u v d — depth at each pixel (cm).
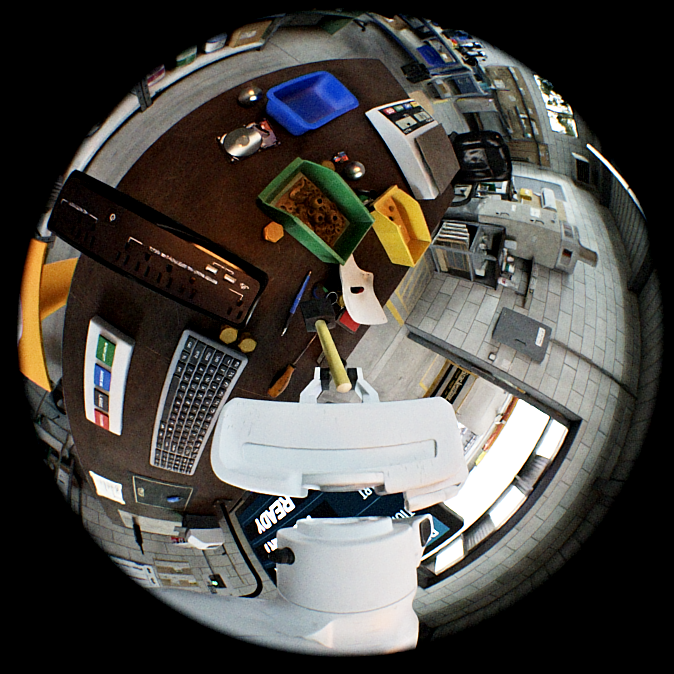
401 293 206.1
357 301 41.3
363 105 22.0
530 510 48.7
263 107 14.2
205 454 34.3
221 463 8.6
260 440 11.1
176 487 29.3
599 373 52.5
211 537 30.7
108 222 5.2
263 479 8.2
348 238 33.4
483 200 158.1
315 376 17.3
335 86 13.8
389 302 198.7
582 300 85.8
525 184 175.2
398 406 14.0
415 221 41.2
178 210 16.9
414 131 25.5
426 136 25.7
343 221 33.3
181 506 31.3
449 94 89.6
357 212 30.6
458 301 199.0
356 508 18.8
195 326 25.8
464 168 95.9
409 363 291.6
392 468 10.0
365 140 28.0
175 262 12.1
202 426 29.7
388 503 17.2
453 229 186.1
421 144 26.2
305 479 9.1
